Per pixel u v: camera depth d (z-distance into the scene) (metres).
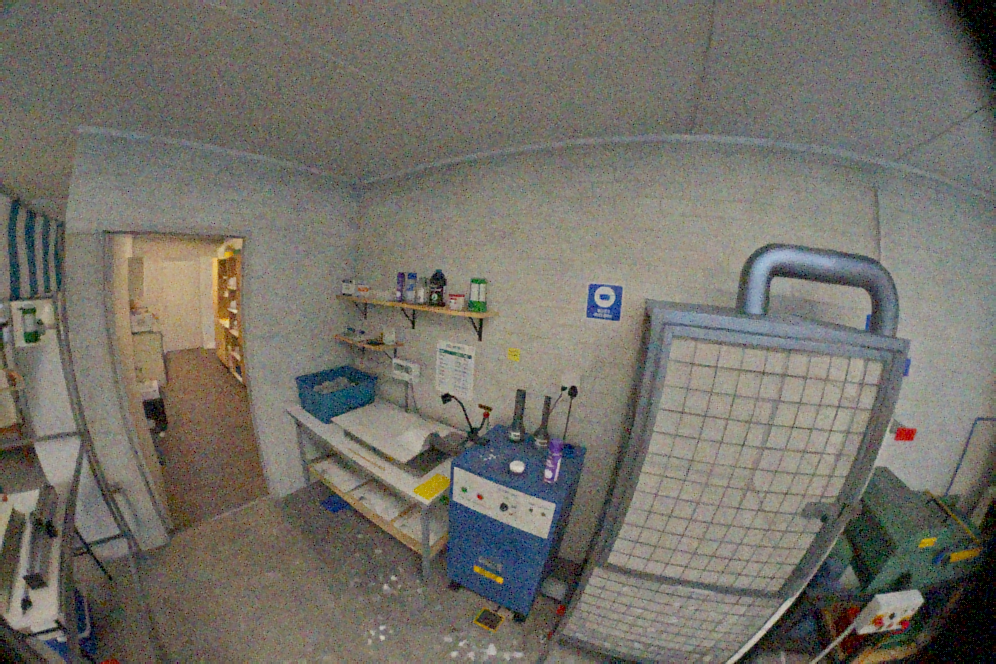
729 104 0.750
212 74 0.709
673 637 0.533
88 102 0.496
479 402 1.853
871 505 0.353
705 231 1.110
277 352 1.910
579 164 1.416
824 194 0.730
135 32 0.349
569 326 1.518
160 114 0.830
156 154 1.034
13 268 0.254
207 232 1.403
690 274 1.168
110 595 0.485
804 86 0.459
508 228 1.671
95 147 0.714
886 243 0.535
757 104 0.674
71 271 0.729
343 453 1.535
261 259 1.746
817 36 0.264
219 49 0.594
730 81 0.629
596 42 0.670
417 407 2.154
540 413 1.632
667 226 1.210
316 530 1.657
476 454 1.295
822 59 0.317
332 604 1.106
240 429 2.739
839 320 0.735
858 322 0.667
